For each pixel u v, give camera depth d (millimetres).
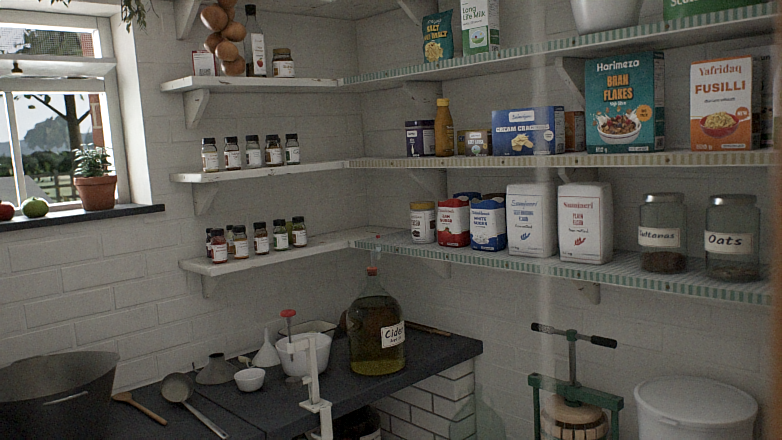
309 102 2219
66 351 1711
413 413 2226
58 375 1635
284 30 2133
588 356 1791
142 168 1869
